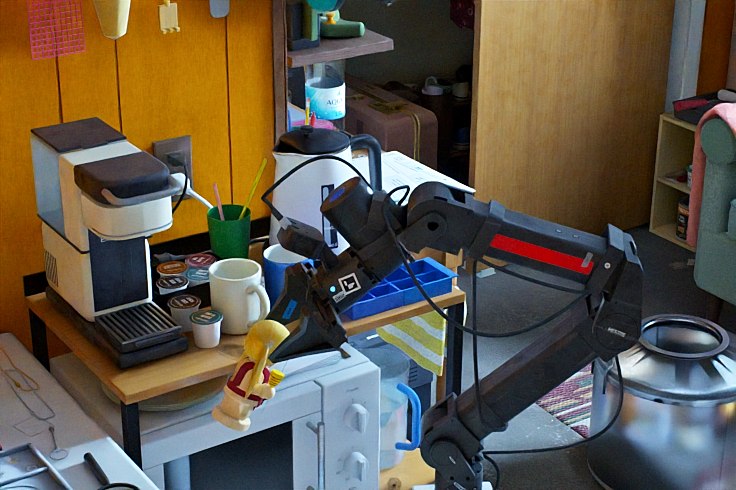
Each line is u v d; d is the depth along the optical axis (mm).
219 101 2381
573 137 4237
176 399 2159
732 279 3724
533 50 4025
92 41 2212
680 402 2979
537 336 3866
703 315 3989
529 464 3279
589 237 1644
